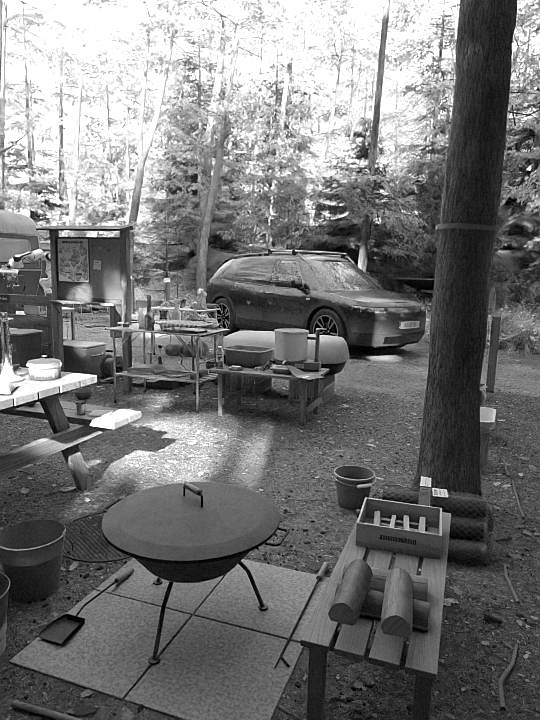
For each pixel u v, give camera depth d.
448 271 2.807
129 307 5.605
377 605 1.582
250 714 1.633
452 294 2.810
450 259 2.796
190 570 1.800
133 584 2.279
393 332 8.207
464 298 2.792
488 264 2.806
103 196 30.201
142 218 24.738
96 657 1.849
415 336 8.586
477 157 2.687
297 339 4.827
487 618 2.108
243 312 9.964
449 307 2.825
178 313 5.438
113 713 1.623
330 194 14.003
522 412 5.366
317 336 4.867
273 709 1.654
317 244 14.156
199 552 1.741
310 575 2.384
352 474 3.220
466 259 2.762
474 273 2.773
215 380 6.221
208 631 1.999
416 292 13.807
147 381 5.959
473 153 2.689
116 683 1.737
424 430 3.005
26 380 2.682
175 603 2.159
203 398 5.540
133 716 1.612
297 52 14.696
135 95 31.143
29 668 1.793
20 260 6.737
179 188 21.211
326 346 5.339
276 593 2.244
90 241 5.610
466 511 2.592
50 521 2.318
